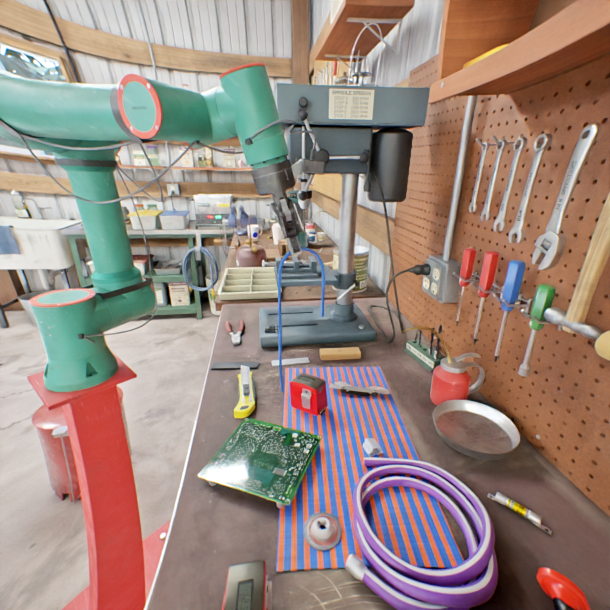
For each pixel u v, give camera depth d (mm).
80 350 877
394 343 1093
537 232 673
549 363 660
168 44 3256
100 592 1121
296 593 473
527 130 695
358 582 484
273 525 549
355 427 742
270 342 1050
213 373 929
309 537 530
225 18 3246
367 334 1089
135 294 982
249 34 3317
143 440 2011
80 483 1062
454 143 933
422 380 911
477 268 853
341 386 853
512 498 606
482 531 526
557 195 631
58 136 691
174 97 568
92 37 3161
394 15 1260
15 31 3157
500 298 778
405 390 870
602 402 576
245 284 1615
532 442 714
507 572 510
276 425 720
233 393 850
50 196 3519
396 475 633
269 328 1073
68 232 3054
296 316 1186
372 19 1274
